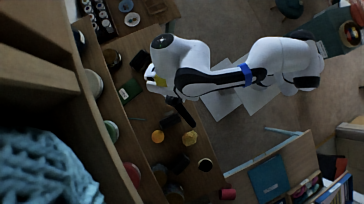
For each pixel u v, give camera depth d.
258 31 2.131
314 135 2.198
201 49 0.589
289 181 1.366
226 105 2.085
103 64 0.634
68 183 0.086
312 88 0.602
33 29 0.077
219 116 2.079
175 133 1.104
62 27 0.122
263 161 1.345
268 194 1.331
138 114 1.088
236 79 0.542
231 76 0.536
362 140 1.738
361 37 1.135
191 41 0.597
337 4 1.668
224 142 2.097
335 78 2.233
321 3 2.227
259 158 1.438
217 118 2.077
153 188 0.647
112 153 0.138
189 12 2.066
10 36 0.068
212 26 2.086
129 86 1.075
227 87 0.572
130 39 1.083
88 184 0.102
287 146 1.361
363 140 1.720
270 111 2.140
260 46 0.543
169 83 0.685
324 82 2.213
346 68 2.257
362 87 2.217
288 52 0.519
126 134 0.641
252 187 1.339
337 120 2.236
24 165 0.059
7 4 0.054
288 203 1.369
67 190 0.081
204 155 1.117
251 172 1.326
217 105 2.077
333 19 1.184
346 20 1.200
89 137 0.133
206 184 1.119
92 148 0.133
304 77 0.592
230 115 2.101
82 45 0.595
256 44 0.555
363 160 1.720
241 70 0.535
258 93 1.281
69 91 0.112
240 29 2.112
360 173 1.773
